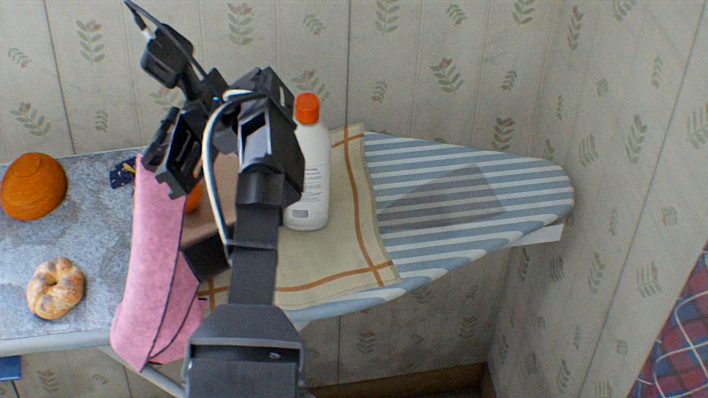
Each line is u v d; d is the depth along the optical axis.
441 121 1.586
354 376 2.049
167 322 1.090
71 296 1.148
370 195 1.329
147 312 1.062
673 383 0.833
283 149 0.800
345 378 2.048
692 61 1.037
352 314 1.897
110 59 1.367
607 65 1.294
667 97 1.113
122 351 1.108
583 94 1.398
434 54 1.485
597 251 1.395
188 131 0.888
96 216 1.280
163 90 1.428
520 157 1.401
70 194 1.309
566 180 1.369
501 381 1.997
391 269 1.232
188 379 0.642
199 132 0.891
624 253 1.291
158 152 0.963
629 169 1.251
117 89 1.408
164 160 0.872
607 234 1.350
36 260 1.218
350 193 1.331
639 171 1.218
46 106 1.399
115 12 1.314
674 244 1.128
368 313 1.905
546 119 1.580
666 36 1.098
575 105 1.437
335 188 1.337
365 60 1.467
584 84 1.390
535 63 1.537
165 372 1.912
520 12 1.458
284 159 0.795
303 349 0.660
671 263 1.140
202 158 1.208
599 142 1.352
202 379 0.638
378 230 1.281
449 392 2.134
